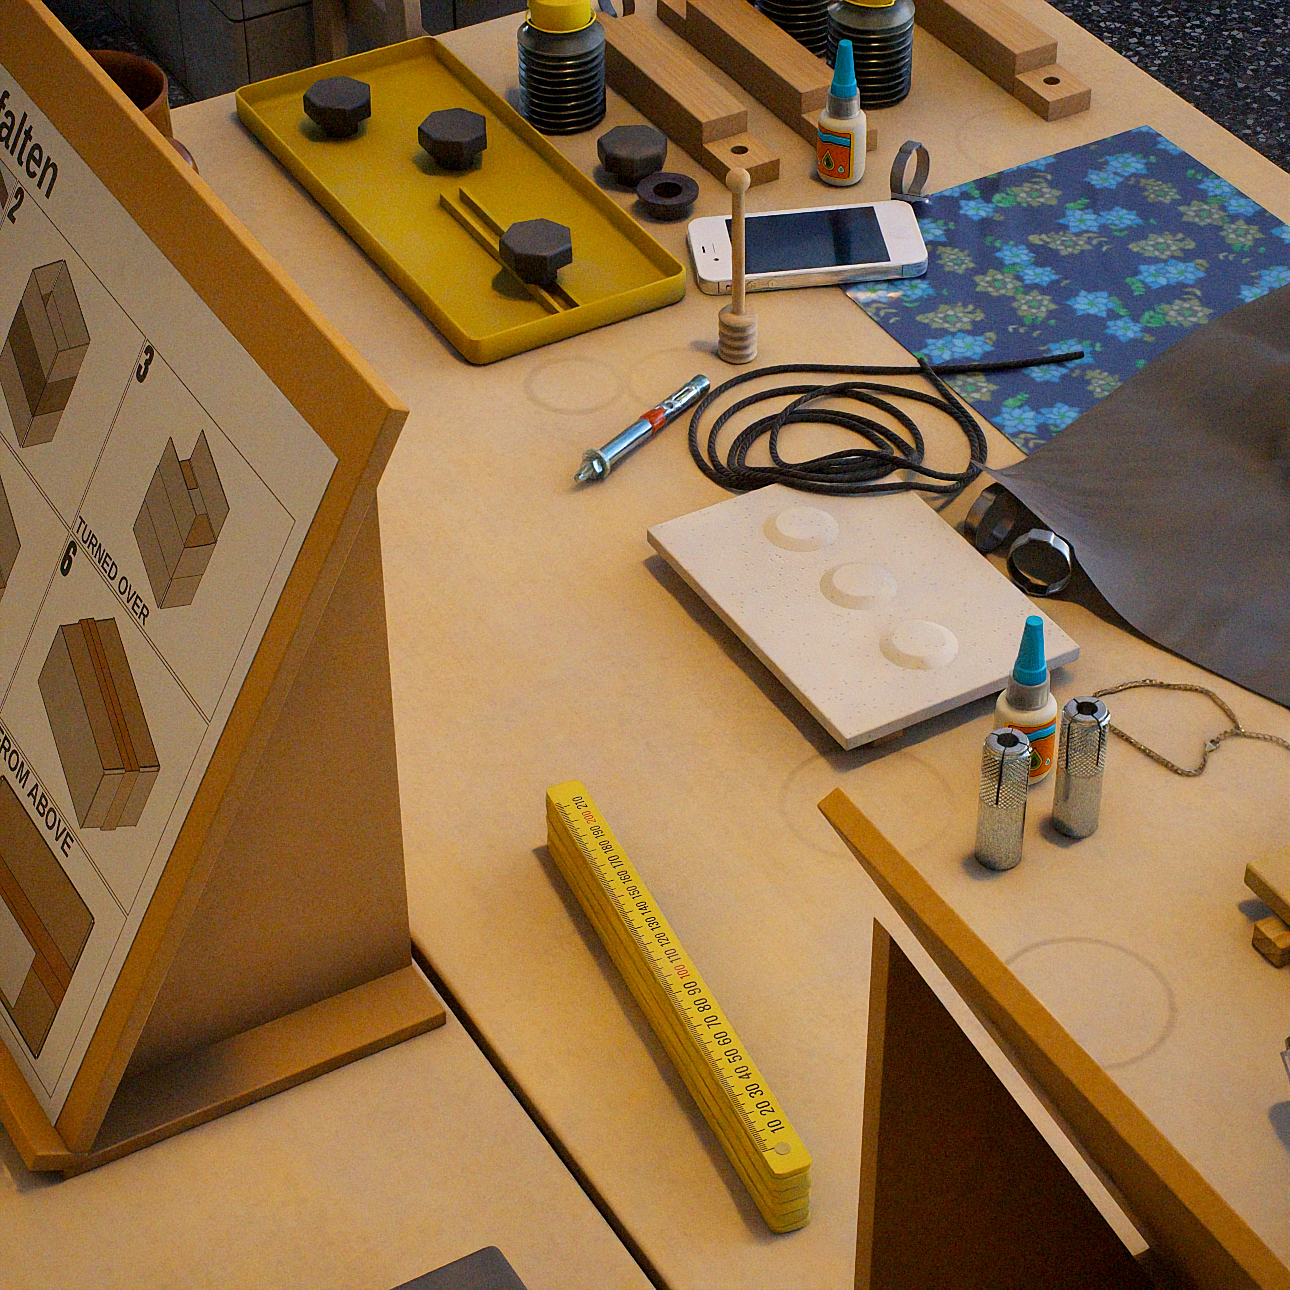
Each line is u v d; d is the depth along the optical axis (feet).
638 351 5.465
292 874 4.086
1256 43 11.623
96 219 4.151
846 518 4.990
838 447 5.247
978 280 5.624
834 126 5.787
